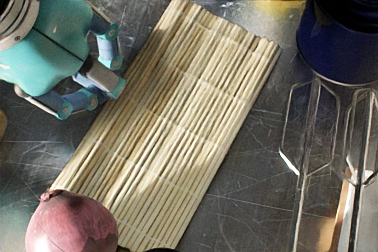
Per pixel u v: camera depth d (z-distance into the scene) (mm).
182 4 883
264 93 859
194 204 792
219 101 841
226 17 895
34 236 716
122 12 889
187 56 862
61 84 848
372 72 853
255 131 840
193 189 798
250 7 902
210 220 797
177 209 789
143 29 882
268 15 900
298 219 646
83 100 727
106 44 723
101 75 676
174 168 808
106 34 715
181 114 834
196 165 811
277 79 867
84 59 656
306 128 680
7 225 782
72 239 706
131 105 833
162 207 790
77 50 649
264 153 830
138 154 813
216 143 821
